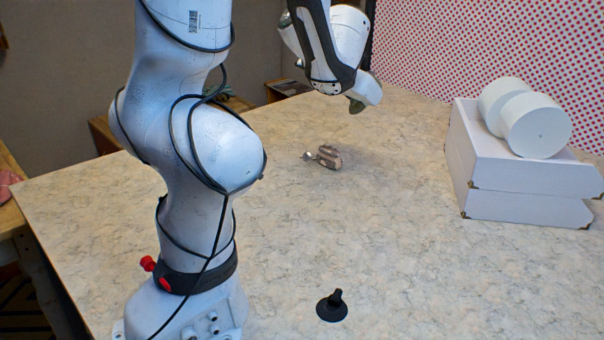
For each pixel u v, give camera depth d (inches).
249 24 114.71
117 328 28.45
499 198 37.93
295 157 48.53
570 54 48.64
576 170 35.65
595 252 35.94
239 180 20.51
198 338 27.16
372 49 69.22
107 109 98.22
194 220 23.22
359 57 33.59
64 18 85.61
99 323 29.20
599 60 46.78
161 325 25.57
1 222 46.76
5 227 46.06
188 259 25.01
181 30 19.25
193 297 26.02
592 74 47.70
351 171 46.17
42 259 47.47
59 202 40.71
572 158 41.16
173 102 22.17
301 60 39.31
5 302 75.51
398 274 33.44
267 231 37.56
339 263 34.36
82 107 94.40
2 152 62.09
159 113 21.74
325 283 32.54
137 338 25.82
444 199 42.04
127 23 93.86
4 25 79.67
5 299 76.07
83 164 46.58
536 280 33.14
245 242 36.31
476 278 33.22
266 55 122.43
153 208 40.13
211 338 27.76
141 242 36.13
